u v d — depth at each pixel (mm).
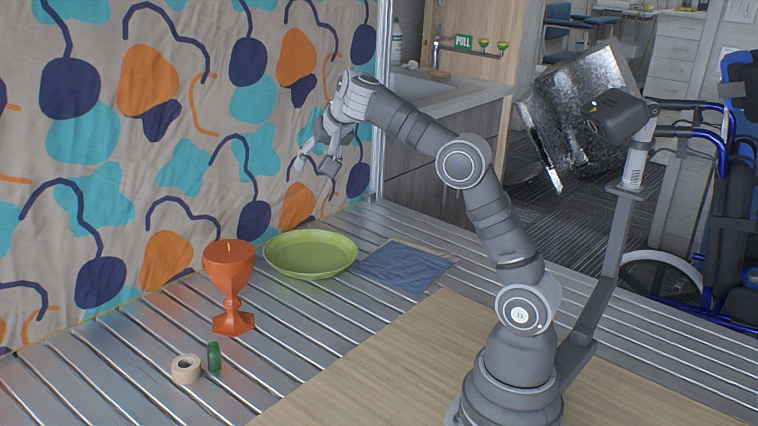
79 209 1027
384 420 887
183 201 1190
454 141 692
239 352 1039
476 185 701
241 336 1080
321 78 1392
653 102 900
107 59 989
